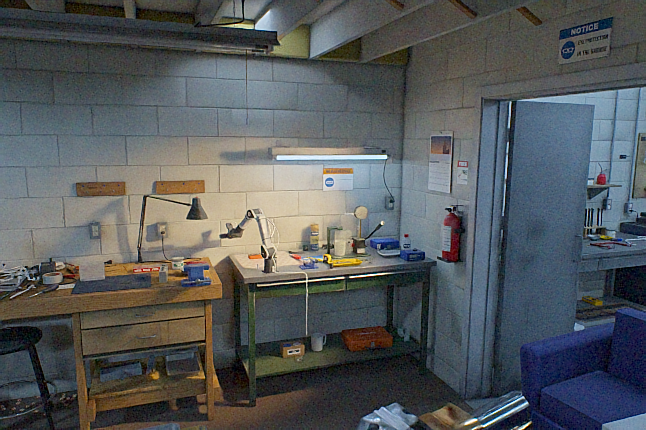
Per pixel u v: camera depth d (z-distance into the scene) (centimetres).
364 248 364.2
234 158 355.0
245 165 358.9
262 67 352.3
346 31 289.0
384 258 356.6
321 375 365.4
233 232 333.7
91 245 330.8
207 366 299.3
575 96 455.0
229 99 347.6
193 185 346.0
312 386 348.9
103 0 294.0
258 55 344.7
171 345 292.8
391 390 344.4
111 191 328.2
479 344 329.2
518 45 271.6
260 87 353.9
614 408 245.6
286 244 378.6
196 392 309.8
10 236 313.4
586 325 416.8
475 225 314.8
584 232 464.2
